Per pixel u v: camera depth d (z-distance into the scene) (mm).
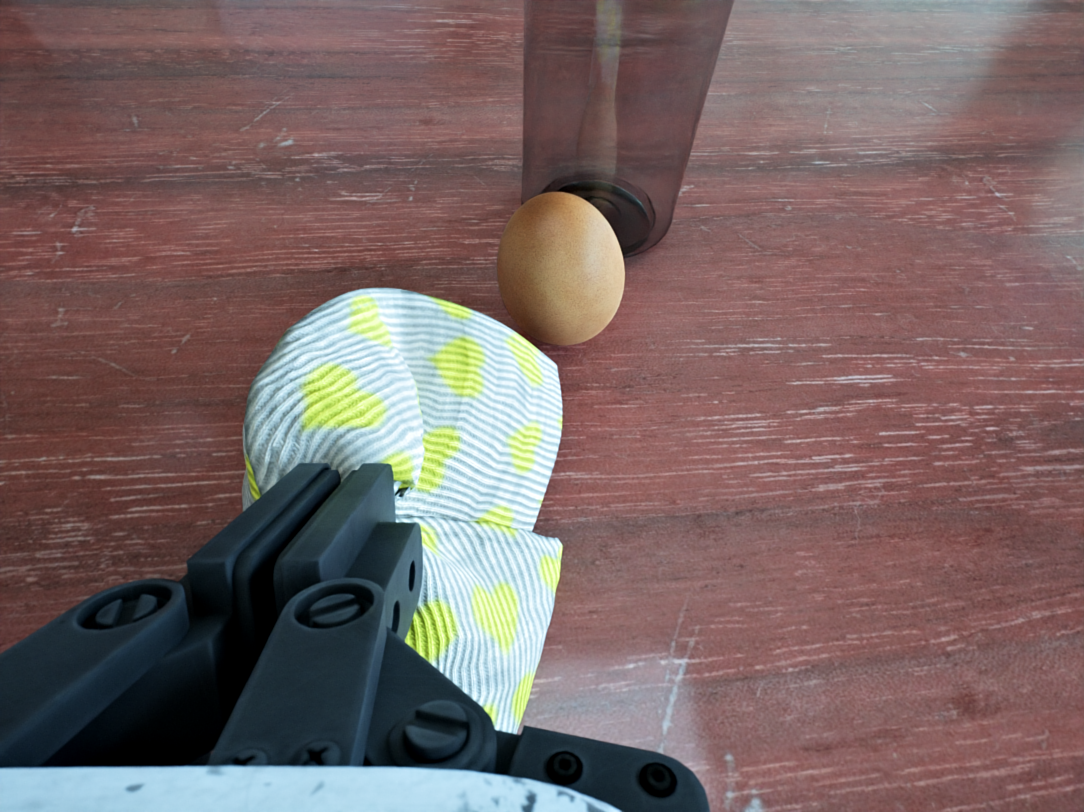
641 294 224
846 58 338
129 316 205
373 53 313
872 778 140
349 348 127
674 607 159
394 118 280
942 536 175
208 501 169
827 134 293
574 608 158
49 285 211
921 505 181
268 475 111
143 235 227
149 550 160
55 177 243
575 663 150
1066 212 268
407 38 323
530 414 159
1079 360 218
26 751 51
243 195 243
